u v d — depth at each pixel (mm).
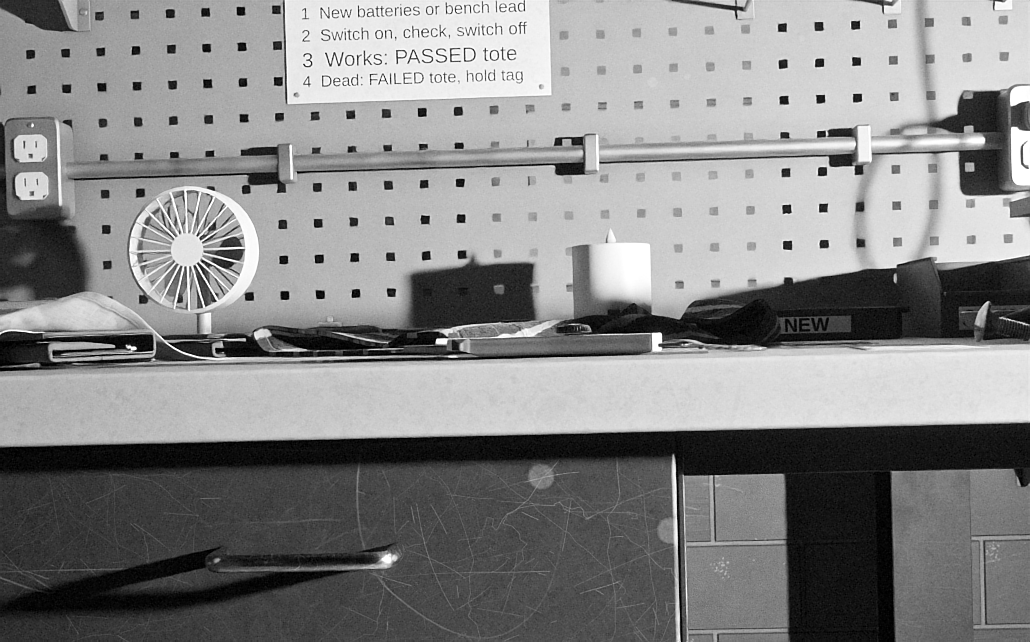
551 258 1462
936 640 2702
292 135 1471
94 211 1481
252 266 1336
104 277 1481
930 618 2702
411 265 1468
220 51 1473
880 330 1266
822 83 1449
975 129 1443
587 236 1460
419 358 878
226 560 756
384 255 1469
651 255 1458
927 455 1429
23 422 766
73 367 957
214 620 793
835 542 3169
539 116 1461
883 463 1431
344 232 1471
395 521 788
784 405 749
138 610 795
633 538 783
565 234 1461
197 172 1456
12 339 885
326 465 789
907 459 1430
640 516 783
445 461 787
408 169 1467
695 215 1456
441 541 787
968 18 3142
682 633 803
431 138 1466
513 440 786
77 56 1480
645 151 1432
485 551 787
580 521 784
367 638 790
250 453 791
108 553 795
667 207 1457
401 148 1467
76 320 938
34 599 797
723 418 750
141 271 1354
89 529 795
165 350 966
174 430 762
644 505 783
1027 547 3146
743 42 1451
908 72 1445
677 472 802
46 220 1483
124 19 1477
